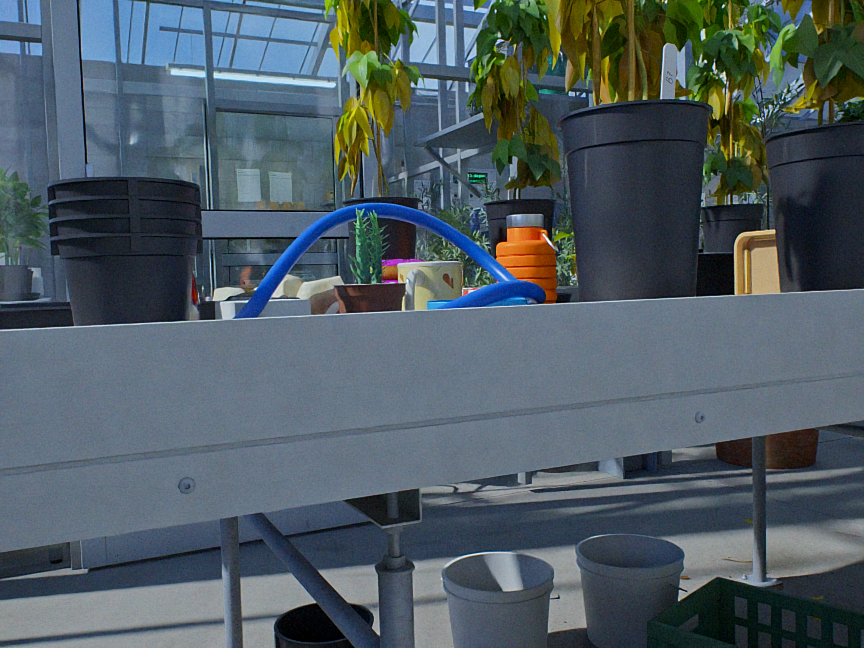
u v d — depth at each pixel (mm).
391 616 728
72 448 461
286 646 1217
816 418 730
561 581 2142
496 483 3196
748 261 1357
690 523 2605
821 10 1031
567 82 902
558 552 2369
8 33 2224
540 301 814
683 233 791
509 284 749
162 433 482
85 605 2079
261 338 506
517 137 1667
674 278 792
